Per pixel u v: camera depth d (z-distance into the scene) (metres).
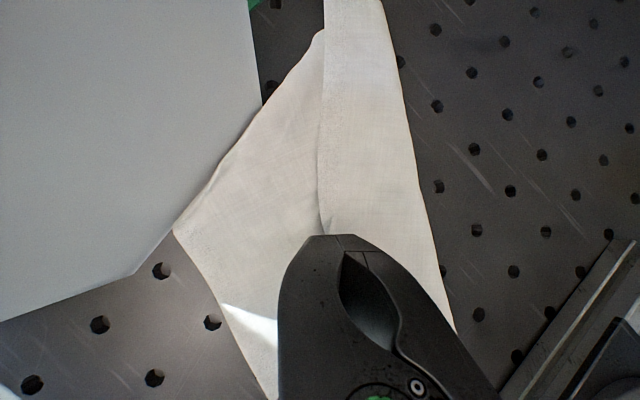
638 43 0.259
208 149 0.145
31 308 0.099
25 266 0.082
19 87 0.050
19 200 0.065
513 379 0.204
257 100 0.165
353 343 0.080
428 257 0.186
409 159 0.193
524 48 0.235
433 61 0.219
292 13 0.201
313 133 0.189
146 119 0.086
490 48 0.229
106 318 0.175
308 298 0.095
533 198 0.225
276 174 0.173
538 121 0.232
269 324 0.178
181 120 0.104
